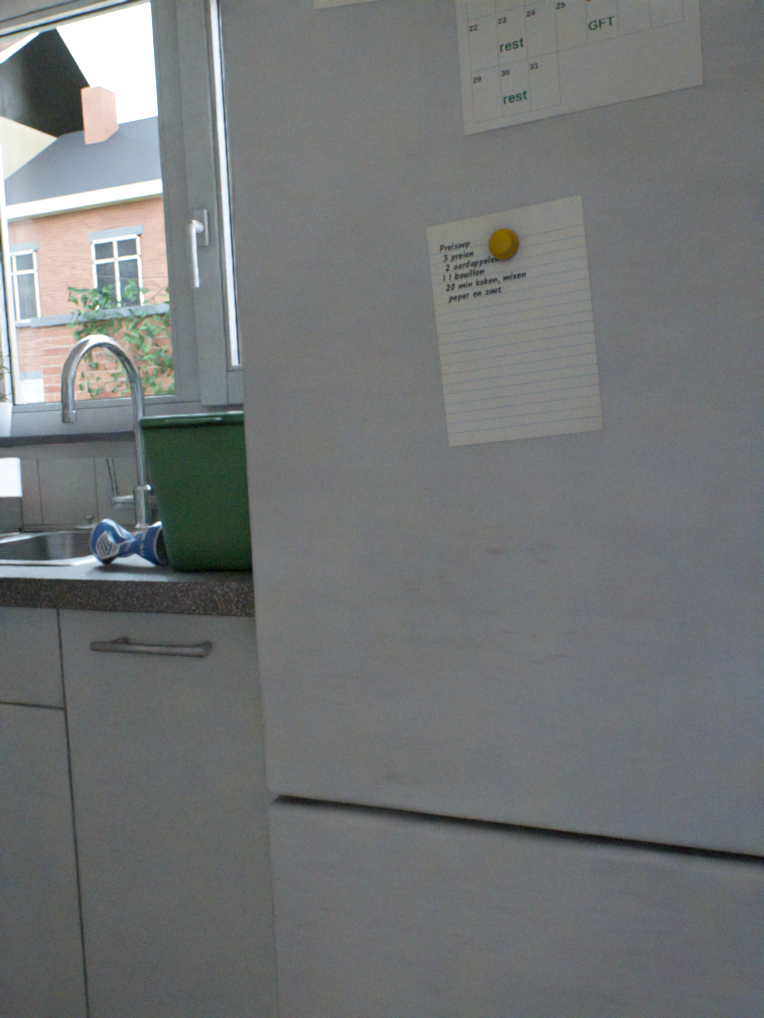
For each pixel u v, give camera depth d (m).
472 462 0.885
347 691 0.961
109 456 1.894
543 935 0.903
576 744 0.872
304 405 0.948
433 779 0.933
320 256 0.926
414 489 0.910
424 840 0.943
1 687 1.283
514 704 0.892
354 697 0.958
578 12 0.808
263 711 1.005
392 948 0.969
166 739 1.182
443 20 0.855
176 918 1.203
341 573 0.950
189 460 1.150
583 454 0.843
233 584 1.073
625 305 0.817
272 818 1.012
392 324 0.903
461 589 0.901
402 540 0.921
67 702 1.240
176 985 1.214
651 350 0.812
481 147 0.853
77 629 1.221
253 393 0.970
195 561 1.176
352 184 0.905
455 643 0.909
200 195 1.879
